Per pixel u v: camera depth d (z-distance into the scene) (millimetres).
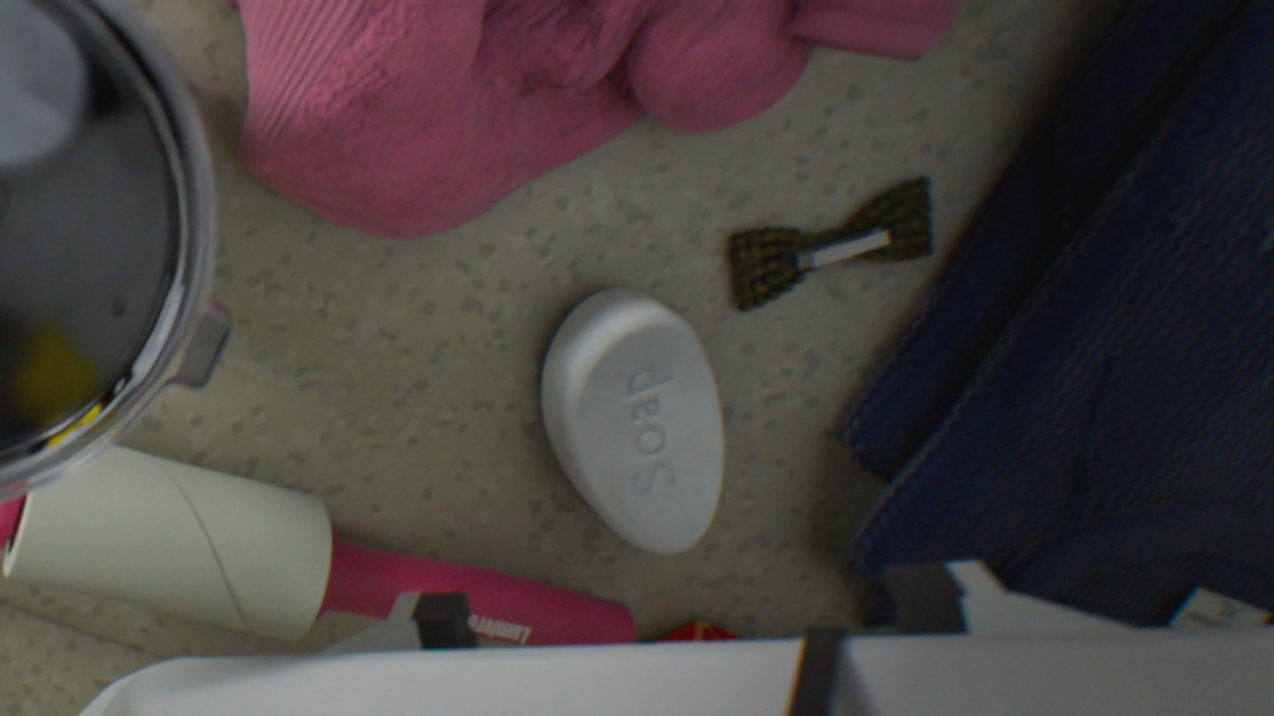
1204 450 322
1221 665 124
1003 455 321
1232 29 286
